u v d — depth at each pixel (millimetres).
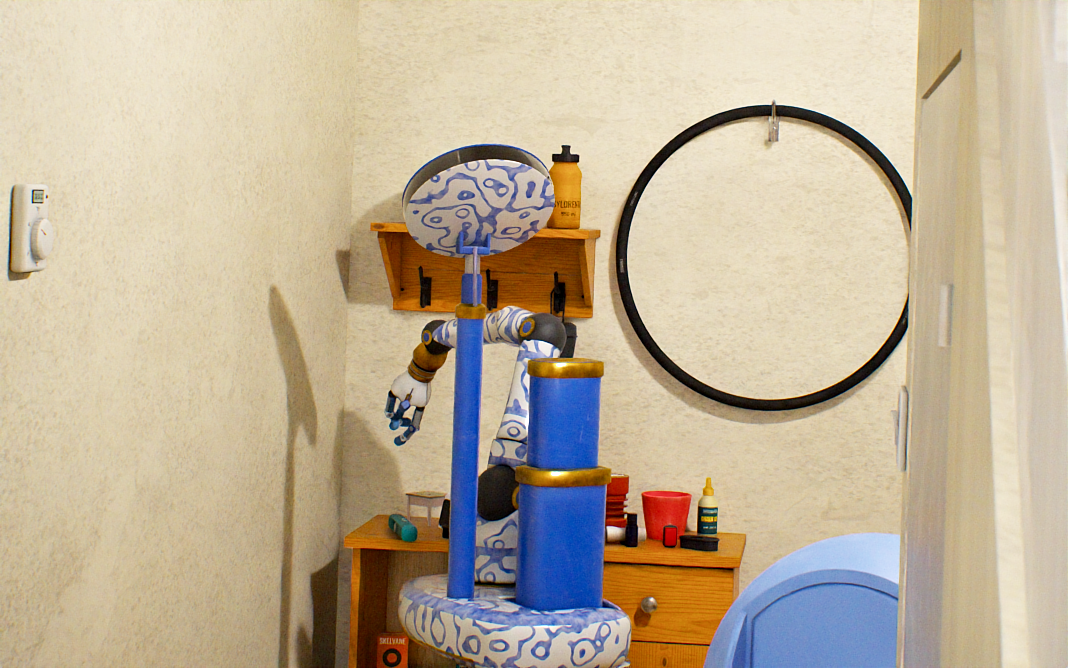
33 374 3140
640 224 5101
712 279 5082
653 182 5098
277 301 4515
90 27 3328
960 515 1448
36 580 3181
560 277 5104
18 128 3049
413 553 5131
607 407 5107
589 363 4267
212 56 3983
